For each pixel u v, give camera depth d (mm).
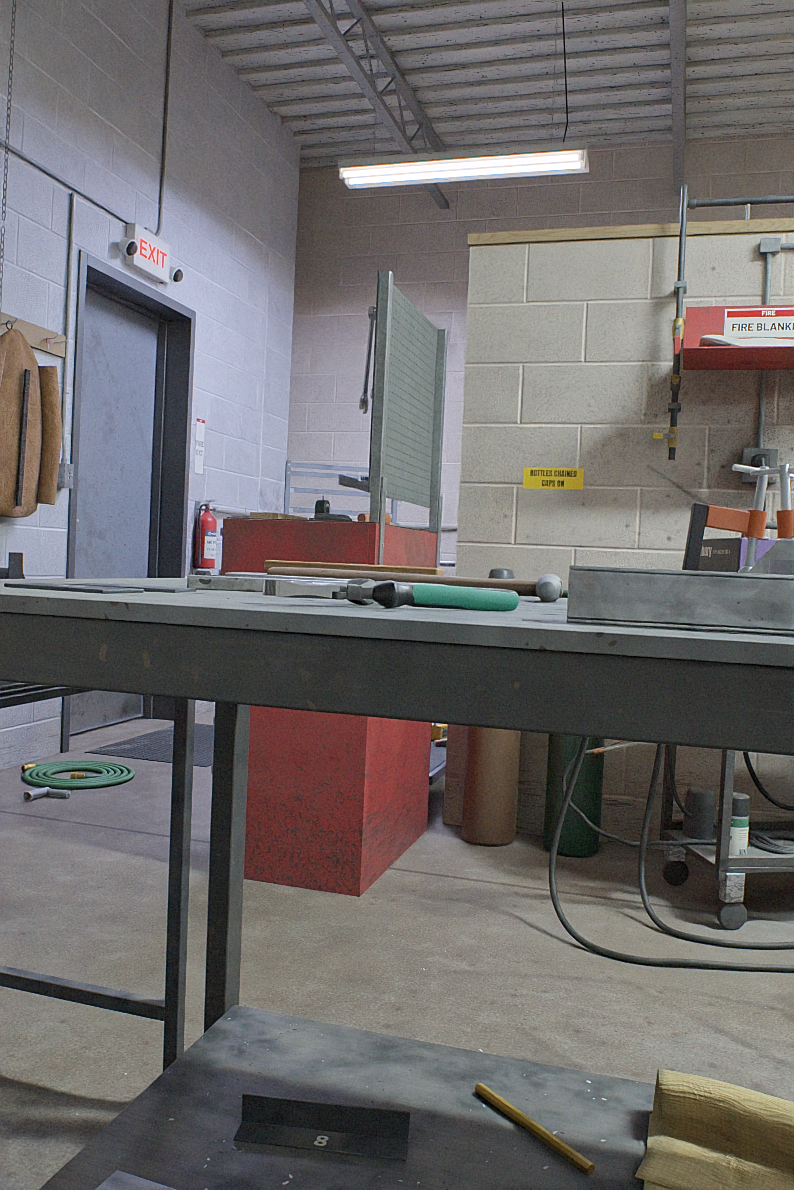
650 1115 1175
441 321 6384
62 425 3997
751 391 2980
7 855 2718
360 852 2523
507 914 2447
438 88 5410
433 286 6396
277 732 2585
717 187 5864
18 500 3584
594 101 5514
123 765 3857
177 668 628
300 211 6660
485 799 3029
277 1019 1394
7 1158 1358
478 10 4586
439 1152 1090
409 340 2797
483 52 4970
